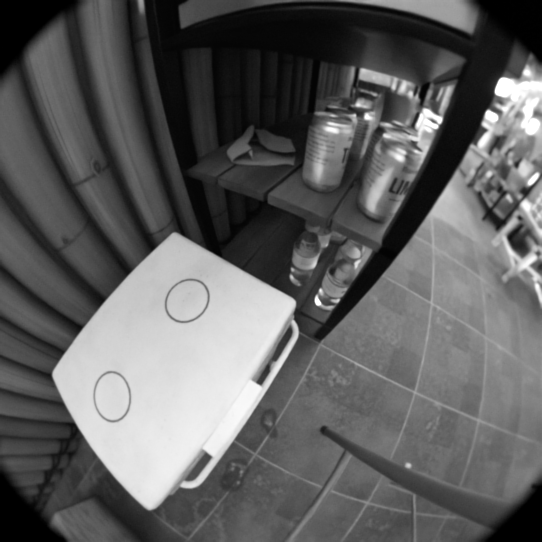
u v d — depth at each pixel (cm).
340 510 30.6
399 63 16.8
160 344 25.0
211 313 28.1
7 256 12.7
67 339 27.1
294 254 46.4
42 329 21.1
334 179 26.5
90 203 24.7
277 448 42.9
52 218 18.6
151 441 17.3
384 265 25.6
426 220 101.3
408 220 18.9
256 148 37.4
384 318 65.8
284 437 44.8
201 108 33.4
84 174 20.7
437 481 8.7
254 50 31.9
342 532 25.7
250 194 30.2
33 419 18.8
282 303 29.5
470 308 67.4
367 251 83.5
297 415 48.5
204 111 34.4
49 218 18.2
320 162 24.4
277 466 39.8
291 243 65.6
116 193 28.4
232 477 37.2
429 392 49.5
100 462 31.8
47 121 11.4
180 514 27.8
